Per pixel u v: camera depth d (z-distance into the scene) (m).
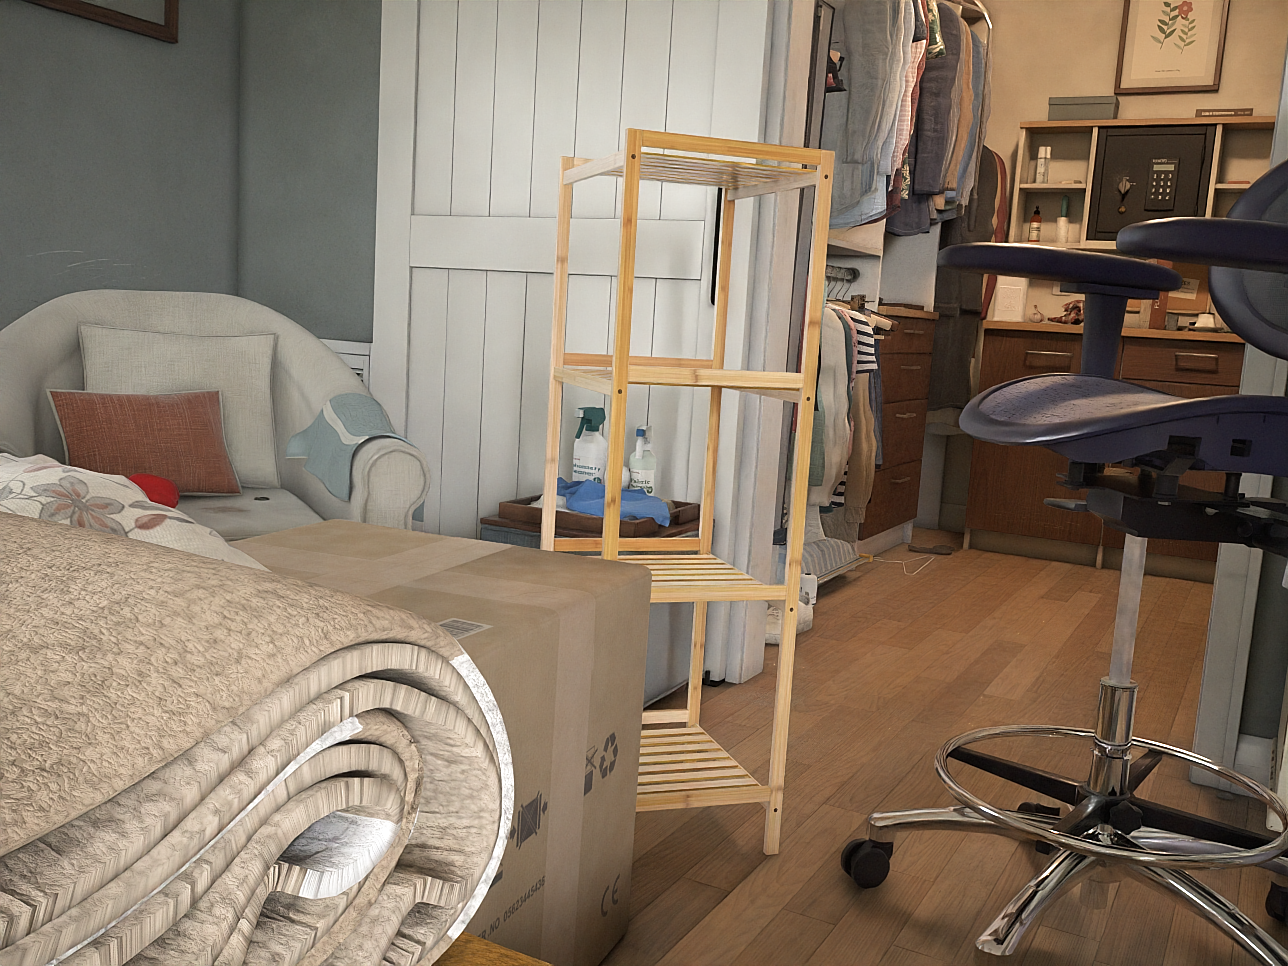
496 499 3.034
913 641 3.280
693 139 1.691
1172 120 4.443
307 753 0.235
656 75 2.706
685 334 2.734
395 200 3.084
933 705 2.729
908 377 4.417
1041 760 2.417
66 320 2.499
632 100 2.741
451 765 0.300
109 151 3.048
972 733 1.854
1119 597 1.646
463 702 0.288
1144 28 4.600
